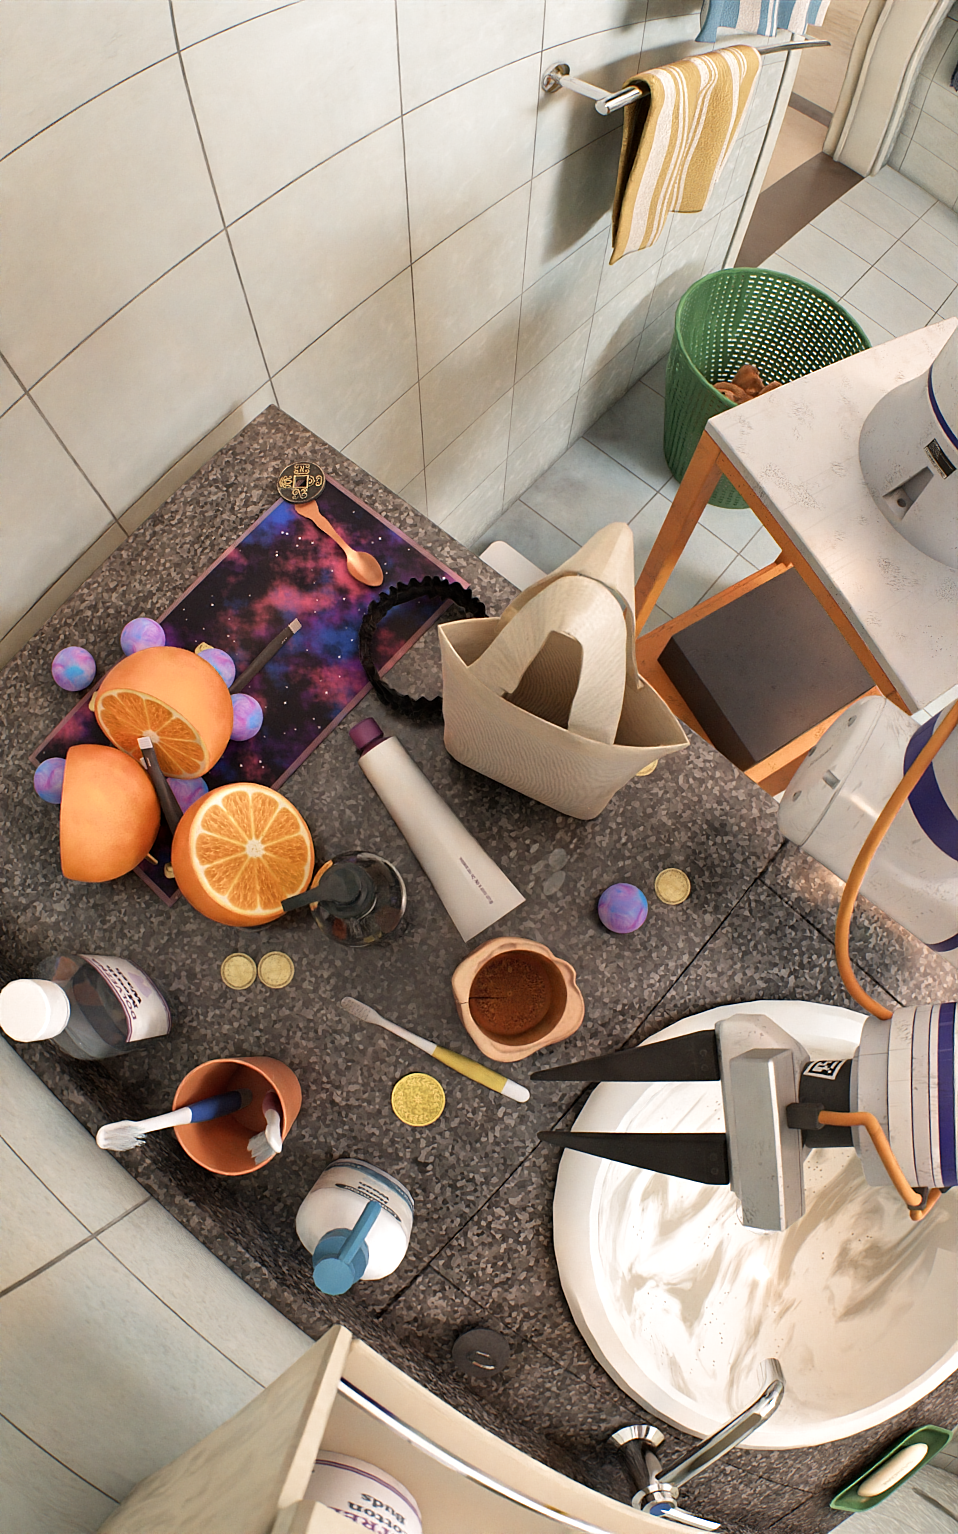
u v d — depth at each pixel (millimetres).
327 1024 612
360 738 626
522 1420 540
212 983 619
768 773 1272
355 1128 595
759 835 638
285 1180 586
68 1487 196
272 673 670
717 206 1290
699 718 1278
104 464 672
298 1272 541
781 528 720
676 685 1294
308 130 549
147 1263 439
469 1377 550
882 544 697
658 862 635
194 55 396
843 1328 630
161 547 699
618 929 599
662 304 1458
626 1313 584
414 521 700
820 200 1840
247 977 618
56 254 469
